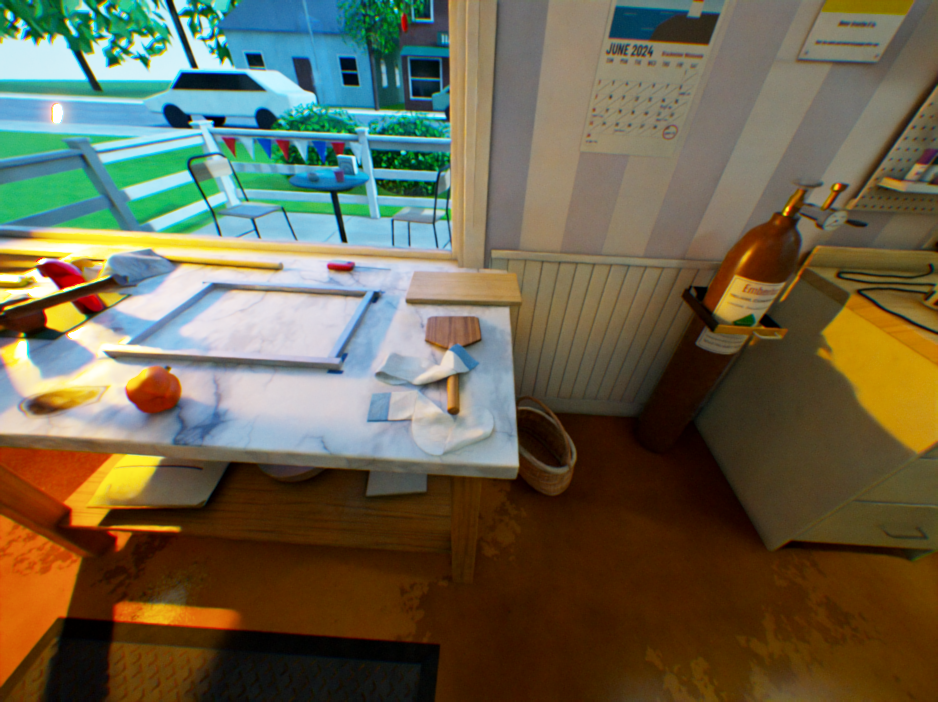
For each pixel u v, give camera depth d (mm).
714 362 1206
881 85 875
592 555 1216
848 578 1186
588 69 883
